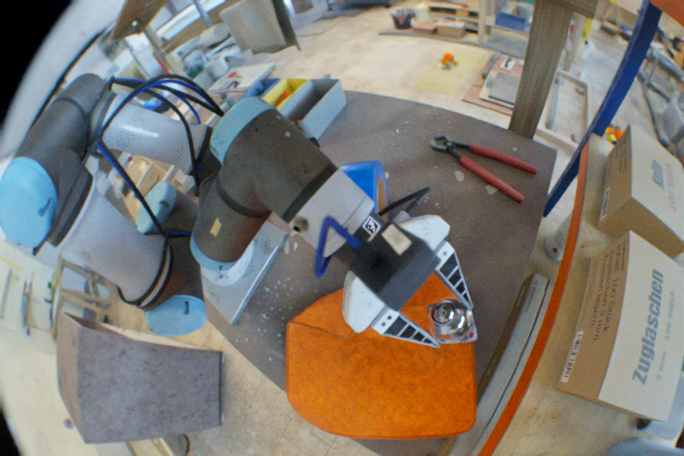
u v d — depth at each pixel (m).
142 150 0.152
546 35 0.238
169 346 0.826
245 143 0.147
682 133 1.045
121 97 0.105
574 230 0.345
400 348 0.360
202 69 2.512
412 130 0.491
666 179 0.230
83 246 0.099
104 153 0.110
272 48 0.410
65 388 0.314
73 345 0.357
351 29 2.345
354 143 0.500
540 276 0.584
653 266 0.202
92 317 1.190
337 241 0.189
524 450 0.250
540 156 0.435
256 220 0.196
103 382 0.433
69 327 0.389
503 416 0.295
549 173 0.420
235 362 1.204
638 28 0.128
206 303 0.433
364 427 0.328
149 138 0.150
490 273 0.379
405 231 0.154
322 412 0.342
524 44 1.858
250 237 0.213
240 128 0.141
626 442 0.208
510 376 0.525
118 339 0.554
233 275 0.403
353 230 0.187
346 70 1.922
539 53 0.275
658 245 0.246
